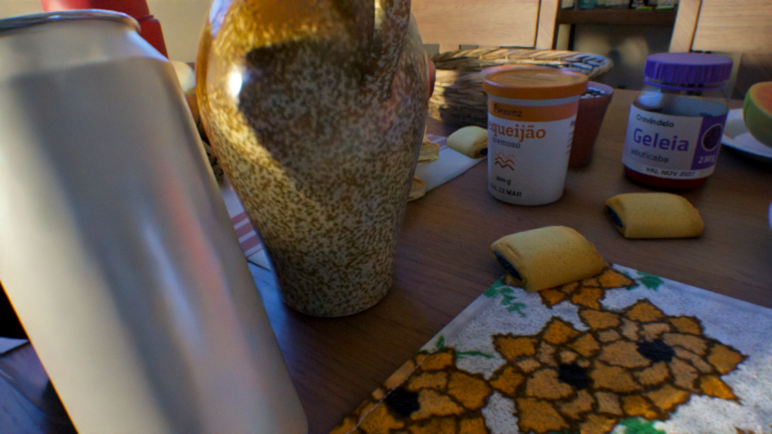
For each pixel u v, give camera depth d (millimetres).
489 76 359
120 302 118
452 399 197
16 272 116
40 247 113
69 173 111
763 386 192
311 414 199
